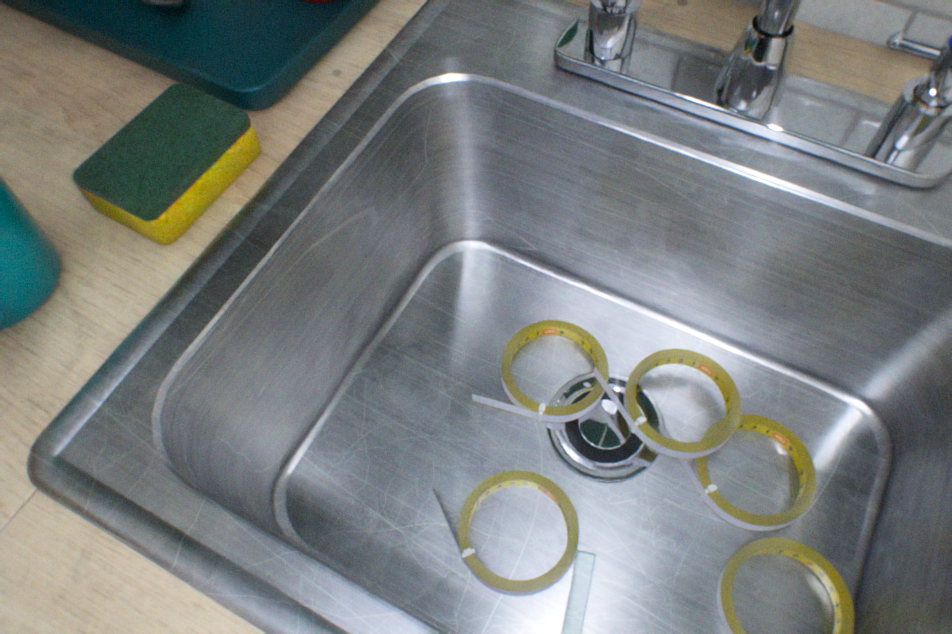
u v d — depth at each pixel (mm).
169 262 442
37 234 414
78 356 410
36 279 413
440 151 569
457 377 588
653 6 558
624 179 524
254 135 472
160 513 361
